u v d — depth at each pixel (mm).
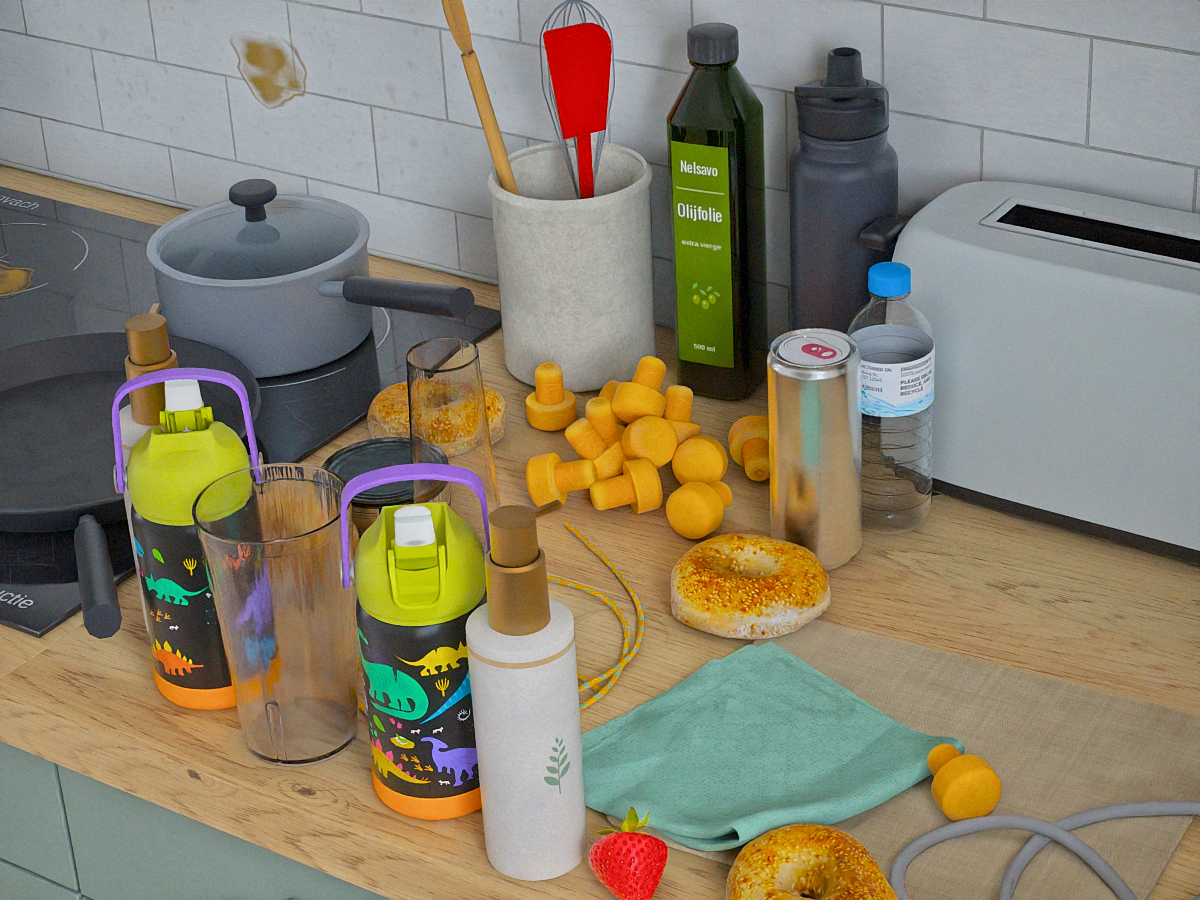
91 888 1643
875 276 1568
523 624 1285
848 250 1703
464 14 1779
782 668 1501
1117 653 1509
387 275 2029
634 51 1831
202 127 2116
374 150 2017
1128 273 1535
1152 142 1630
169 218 2153
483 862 1365
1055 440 1599
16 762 1628
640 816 1372
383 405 1765
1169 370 1532
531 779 1317
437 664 1347
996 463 1632
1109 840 1349
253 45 2041
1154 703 1462
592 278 1787
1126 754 1415
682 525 1640
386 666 1353
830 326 1732
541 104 1901
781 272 1842
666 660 1527
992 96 1682
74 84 2182
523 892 1341
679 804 1385
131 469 1446
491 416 1754
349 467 1695
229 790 1442
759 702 1470
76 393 1852
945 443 1651
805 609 1527
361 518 1656
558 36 1723
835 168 1680
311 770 1447
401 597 1324
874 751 1422
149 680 1536
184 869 1574
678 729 1451
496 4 1884
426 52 1942
